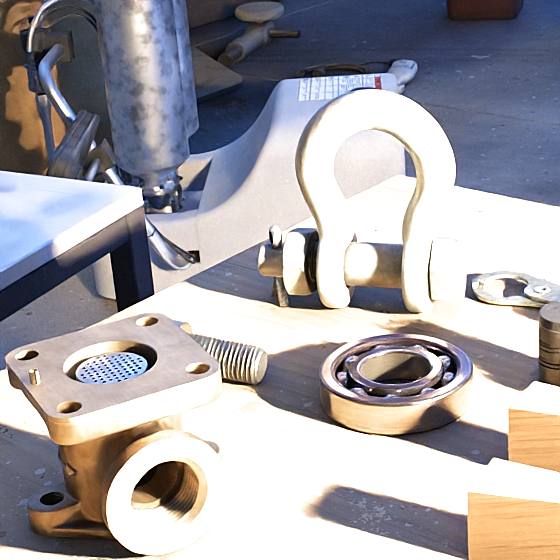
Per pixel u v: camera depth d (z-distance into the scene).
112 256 1.185
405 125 0.711
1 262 1.036
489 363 0.699
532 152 3.456
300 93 2.798
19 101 3.118
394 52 4.505
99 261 2.719
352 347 0.689
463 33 4.674
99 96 3.135
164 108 2.629
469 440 0.630
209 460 0.557
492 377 0.685
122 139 2.657
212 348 0.694
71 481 0.584
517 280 0.792
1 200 1.169
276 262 0.770
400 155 2.588
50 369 0.578
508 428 0.593
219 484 0.563
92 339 0.602
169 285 2.713
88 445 0.567
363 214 0.910
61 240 1.083
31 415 0.686
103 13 2.564
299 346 0.734
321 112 0.726
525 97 3.910
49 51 2.577
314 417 0.661
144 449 0.540
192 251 2.694
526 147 3.497
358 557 0.552
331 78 2.887
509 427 0.592
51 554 0.571
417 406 0.632
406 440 0.634
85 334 0.608
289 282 0.763
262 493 0.602
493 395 0.668
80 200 1.153
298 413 0.666
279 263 0.769
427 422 0.637
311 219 0.909
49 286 1.079
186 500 0.569
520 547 0.533
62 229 1.092
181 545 0.564
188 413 0.675
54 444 0.657
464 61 4.330
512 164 3.383
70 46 2.641
